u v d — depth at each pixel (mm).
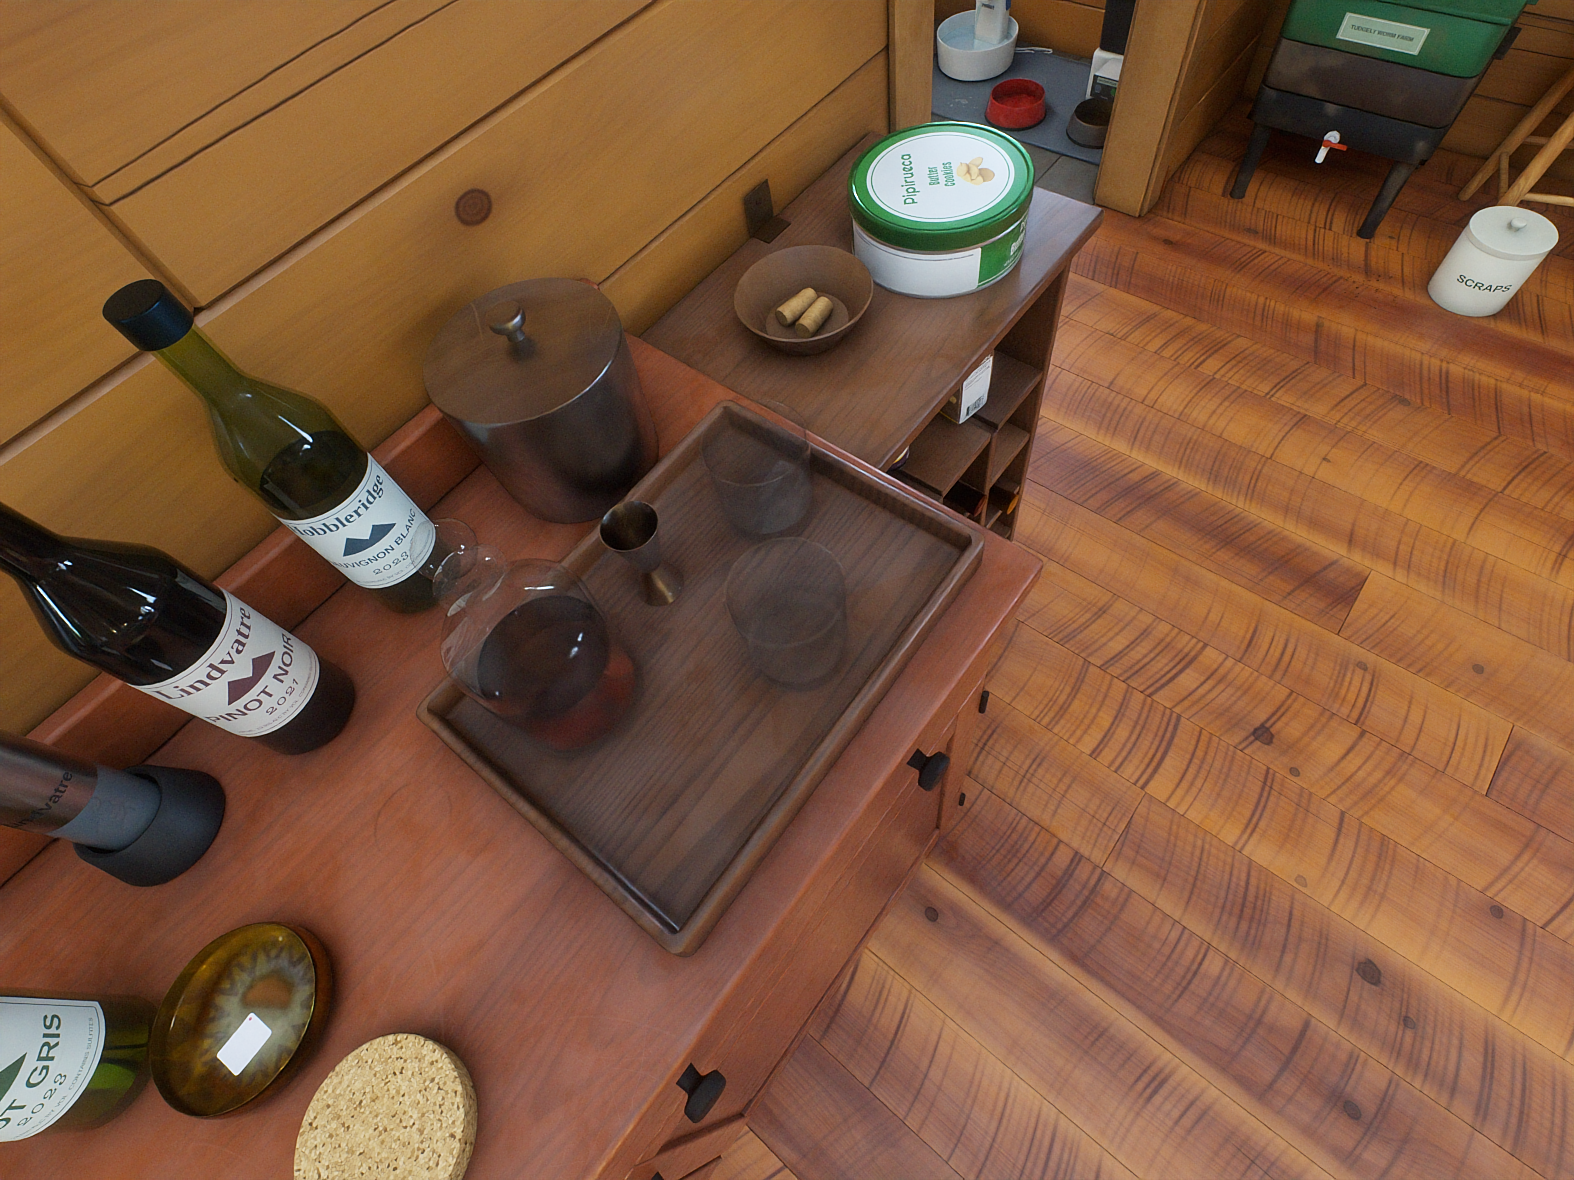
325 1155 455
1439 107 1689
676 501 689
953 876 1334
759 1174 1157
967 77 2511
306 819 586
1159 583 1566
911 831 976
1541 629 1436
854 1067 1211
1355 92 1763
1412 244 1957
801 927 688
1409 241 1963
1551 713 1361
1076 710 1455
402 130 568
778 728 573
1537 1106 1100
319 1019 497
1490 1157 1078
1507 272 1714
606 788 564
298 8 486
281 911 554
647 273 826
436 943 531
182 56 455
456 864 557
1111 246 2073
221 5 457
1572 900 1218
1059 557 1621
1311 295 1908
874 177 824
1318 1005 1186
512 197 661
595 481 655
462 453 721
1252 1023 1184
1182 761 1388
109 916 566
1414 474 1627
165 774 569
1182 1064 1168
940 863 1347
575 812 558
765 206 912
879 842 818
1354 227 2009
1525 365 1735
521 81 619
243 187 510
